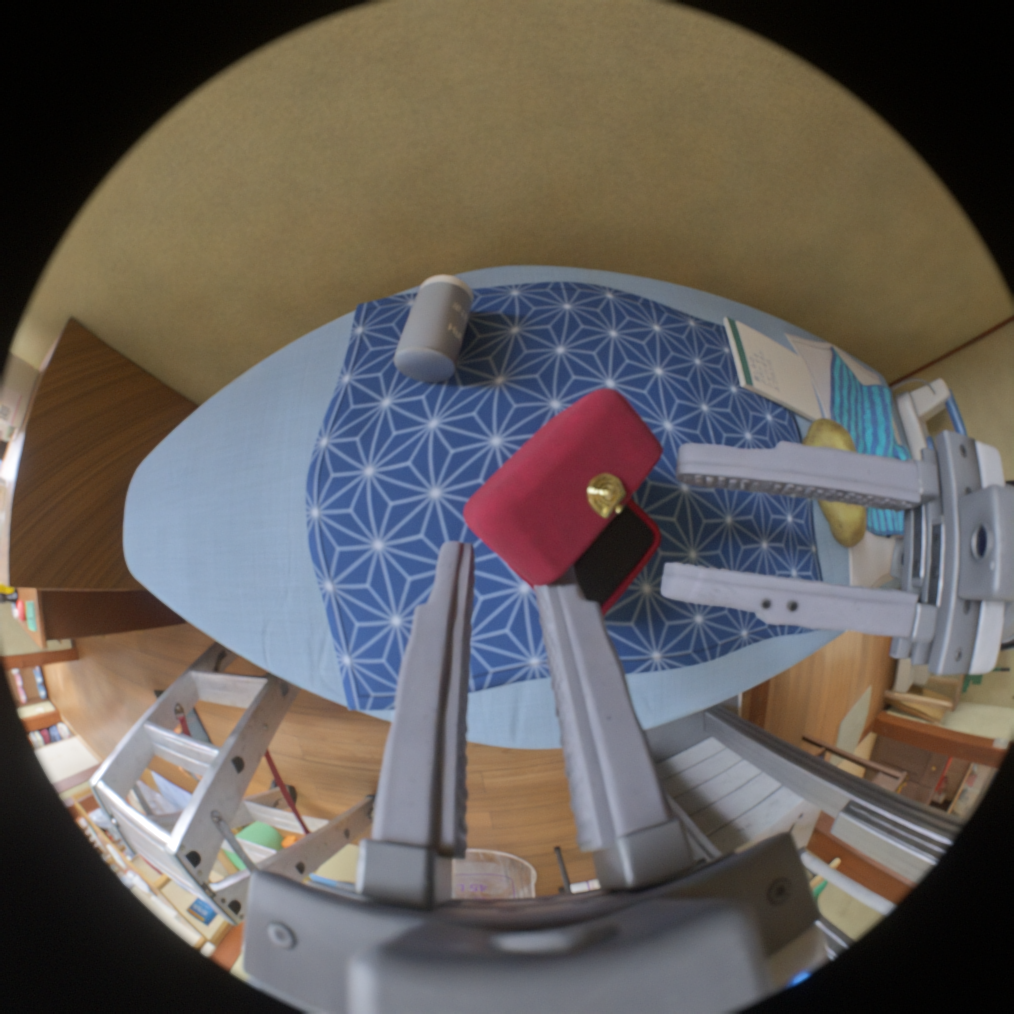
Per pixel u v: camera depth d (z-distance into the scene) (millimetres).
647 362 186
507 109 85
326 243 173
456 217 184
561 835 799
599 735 51
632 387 181
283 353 165
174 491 143
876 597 54
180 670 720
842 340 288
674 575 94
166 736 271
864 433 203
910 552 57
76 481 96
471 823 783
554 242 223
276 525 151
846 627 59
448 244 214
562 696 65
